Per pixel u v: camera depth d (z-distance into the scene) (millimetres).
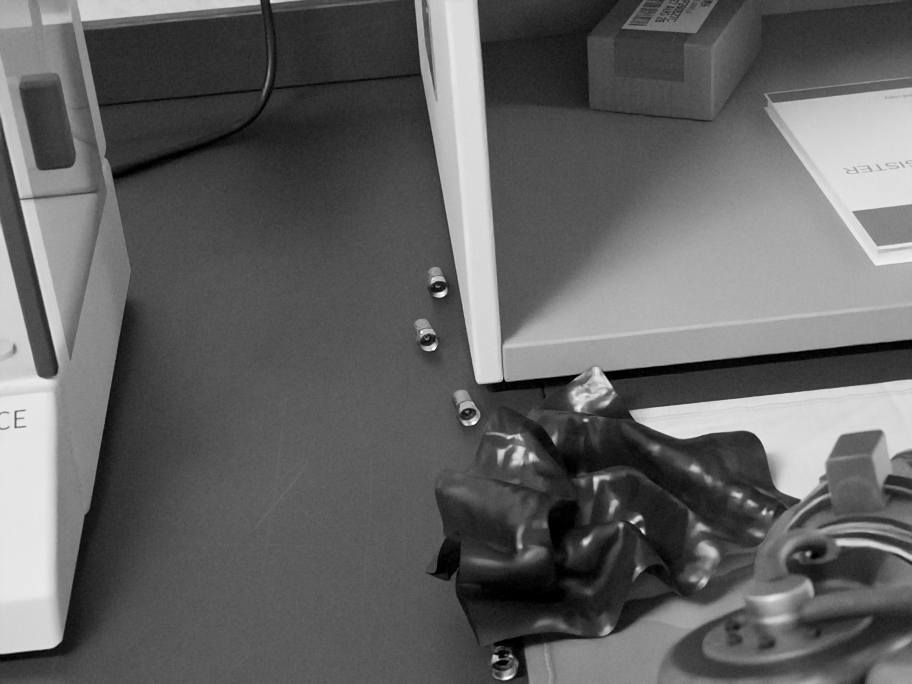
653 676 662
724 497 708
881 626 380
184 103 1197
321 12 1180
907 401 813
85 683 681
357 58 1200
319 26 1185
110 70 1188
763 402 821
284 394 858
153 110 1189
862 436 515
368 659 682
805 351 860
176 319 932
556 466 712
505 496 685
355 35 1191
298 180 1075
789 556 474
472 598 691
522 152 1017
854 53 1115
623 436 753
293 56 1195
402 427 825
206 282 966
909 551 459
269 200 1052
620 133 1031
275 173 1086
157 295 957
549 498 682
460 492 697
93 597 728
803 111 1016
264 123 1156
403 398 847
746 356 843
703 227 919
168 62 1189
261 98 1145
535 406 802
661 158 997
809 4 1182
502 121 1059
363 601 714
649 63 1031
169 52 1185
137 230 1029
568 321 843
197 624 708
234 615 712
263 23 1143
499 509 682
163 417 847
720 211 934
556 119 1056
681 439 737
